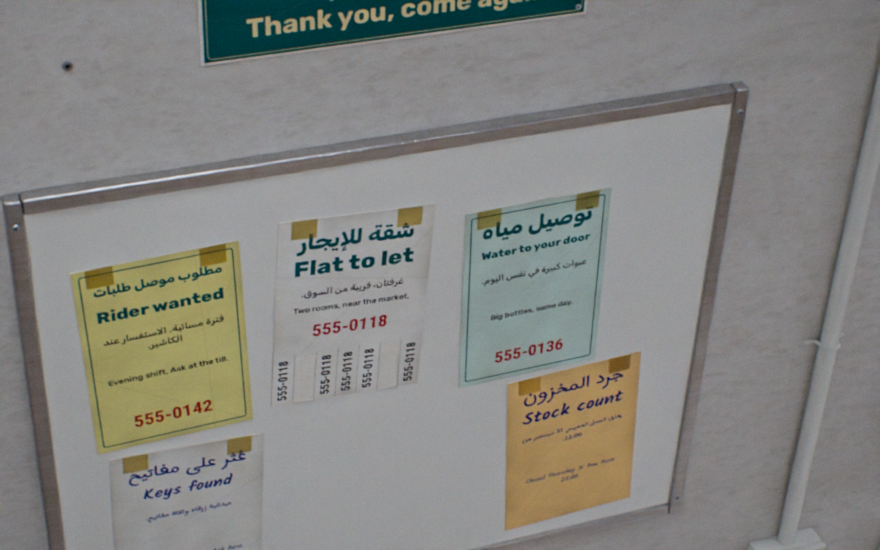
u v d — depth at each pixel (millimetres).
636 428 1838
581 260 1668
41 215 1429
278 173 1482
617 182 1629
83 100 1395
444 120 1532
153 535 1679
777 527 2044
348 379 1651
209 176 1459
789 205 1743
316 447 1690
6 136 1389
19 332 1495
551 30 1516
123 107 1411
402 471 1751
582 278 1682
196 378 1585
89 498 1626
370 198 1538
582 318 1713
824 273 1819
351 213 1540
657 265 1710
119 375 1552
